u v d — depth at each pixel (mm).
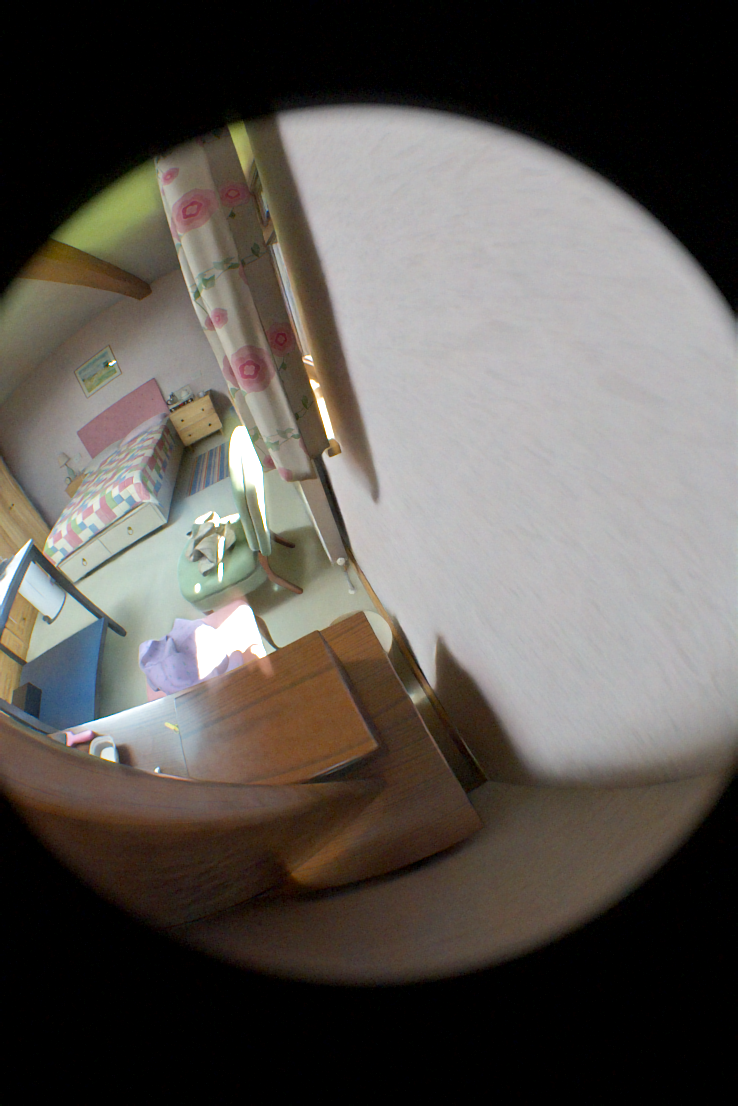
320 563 1630
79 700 976
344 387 460
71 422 2451
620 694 149
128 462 2130
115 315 1979
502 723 420
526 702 311
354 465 643
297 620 1411
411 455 352
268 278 323
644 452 92
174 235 213
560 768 260
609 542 135
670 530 91
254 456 1035
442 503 333
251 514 1071
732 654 55
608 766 166
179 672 691
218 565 1279
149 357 2579
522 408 159
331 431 739
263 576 1350
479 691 478
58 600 1866
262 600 1534
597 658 170
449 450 267
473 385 190
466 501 281
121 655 1429
